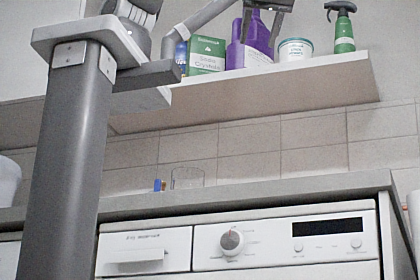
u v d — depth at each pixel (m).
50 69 1.197
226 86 2.205
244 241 1.496
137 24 1.390
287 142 2.281
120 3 1.374
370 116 2.230
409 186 2.092
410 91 2.231
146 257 1.531
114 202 1.622
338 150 2.214
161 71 1.247
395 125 2.190
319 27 2.444
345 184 1.466
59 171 1.089
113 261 1.552
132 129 2.466
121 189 2.400
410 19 2.345
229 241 1.490
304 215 1.497
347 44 2.188
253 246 1.494
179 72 1.272
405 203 2.074
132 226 1.608
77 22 1.201
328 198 1.503
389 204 1.455
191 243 1.544
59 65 1.182
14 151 2.618
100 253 1.601
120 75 1.271
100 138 1.157
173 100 2.289
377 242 1.419
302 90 2.209
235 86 2.203
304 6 2.503
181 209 1.584
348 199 1.503
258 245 1.491
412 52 2.289
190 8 2.663
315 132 2.266
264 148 2.298
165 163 2.392
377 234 1.430
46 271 1.019
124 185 2.403
